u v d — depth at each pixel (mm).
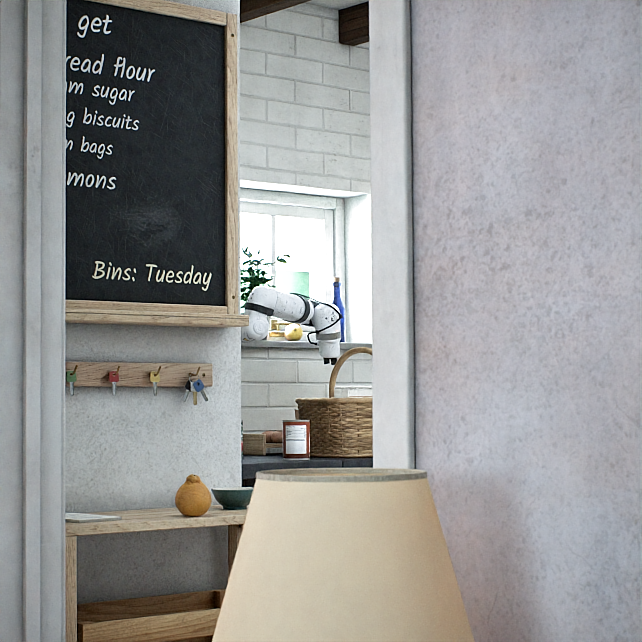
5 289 2593
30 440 2599
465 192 1740
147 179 3199
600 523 1576
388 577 1470
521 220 1673
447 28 1769
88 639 2756
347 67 5025
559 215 1631
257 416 4722
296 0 4465
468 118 1739
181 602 3181
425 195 1790
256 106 4771
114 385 3097
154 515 2980
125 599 3094
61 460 2656
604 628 1568
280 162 4824
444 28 1773
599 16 1595
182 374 3225
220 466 3304
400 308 1798
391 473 1645
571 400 1611
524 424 1661
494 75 1710
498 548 1686
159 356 3213
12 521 2583
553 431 1629
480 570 1706
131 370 3143
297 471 1651
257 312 4443
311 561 1471
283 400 4791
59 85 2679
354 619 1449
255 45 4779
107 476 3118
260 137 4776
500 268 1695
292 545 1483
